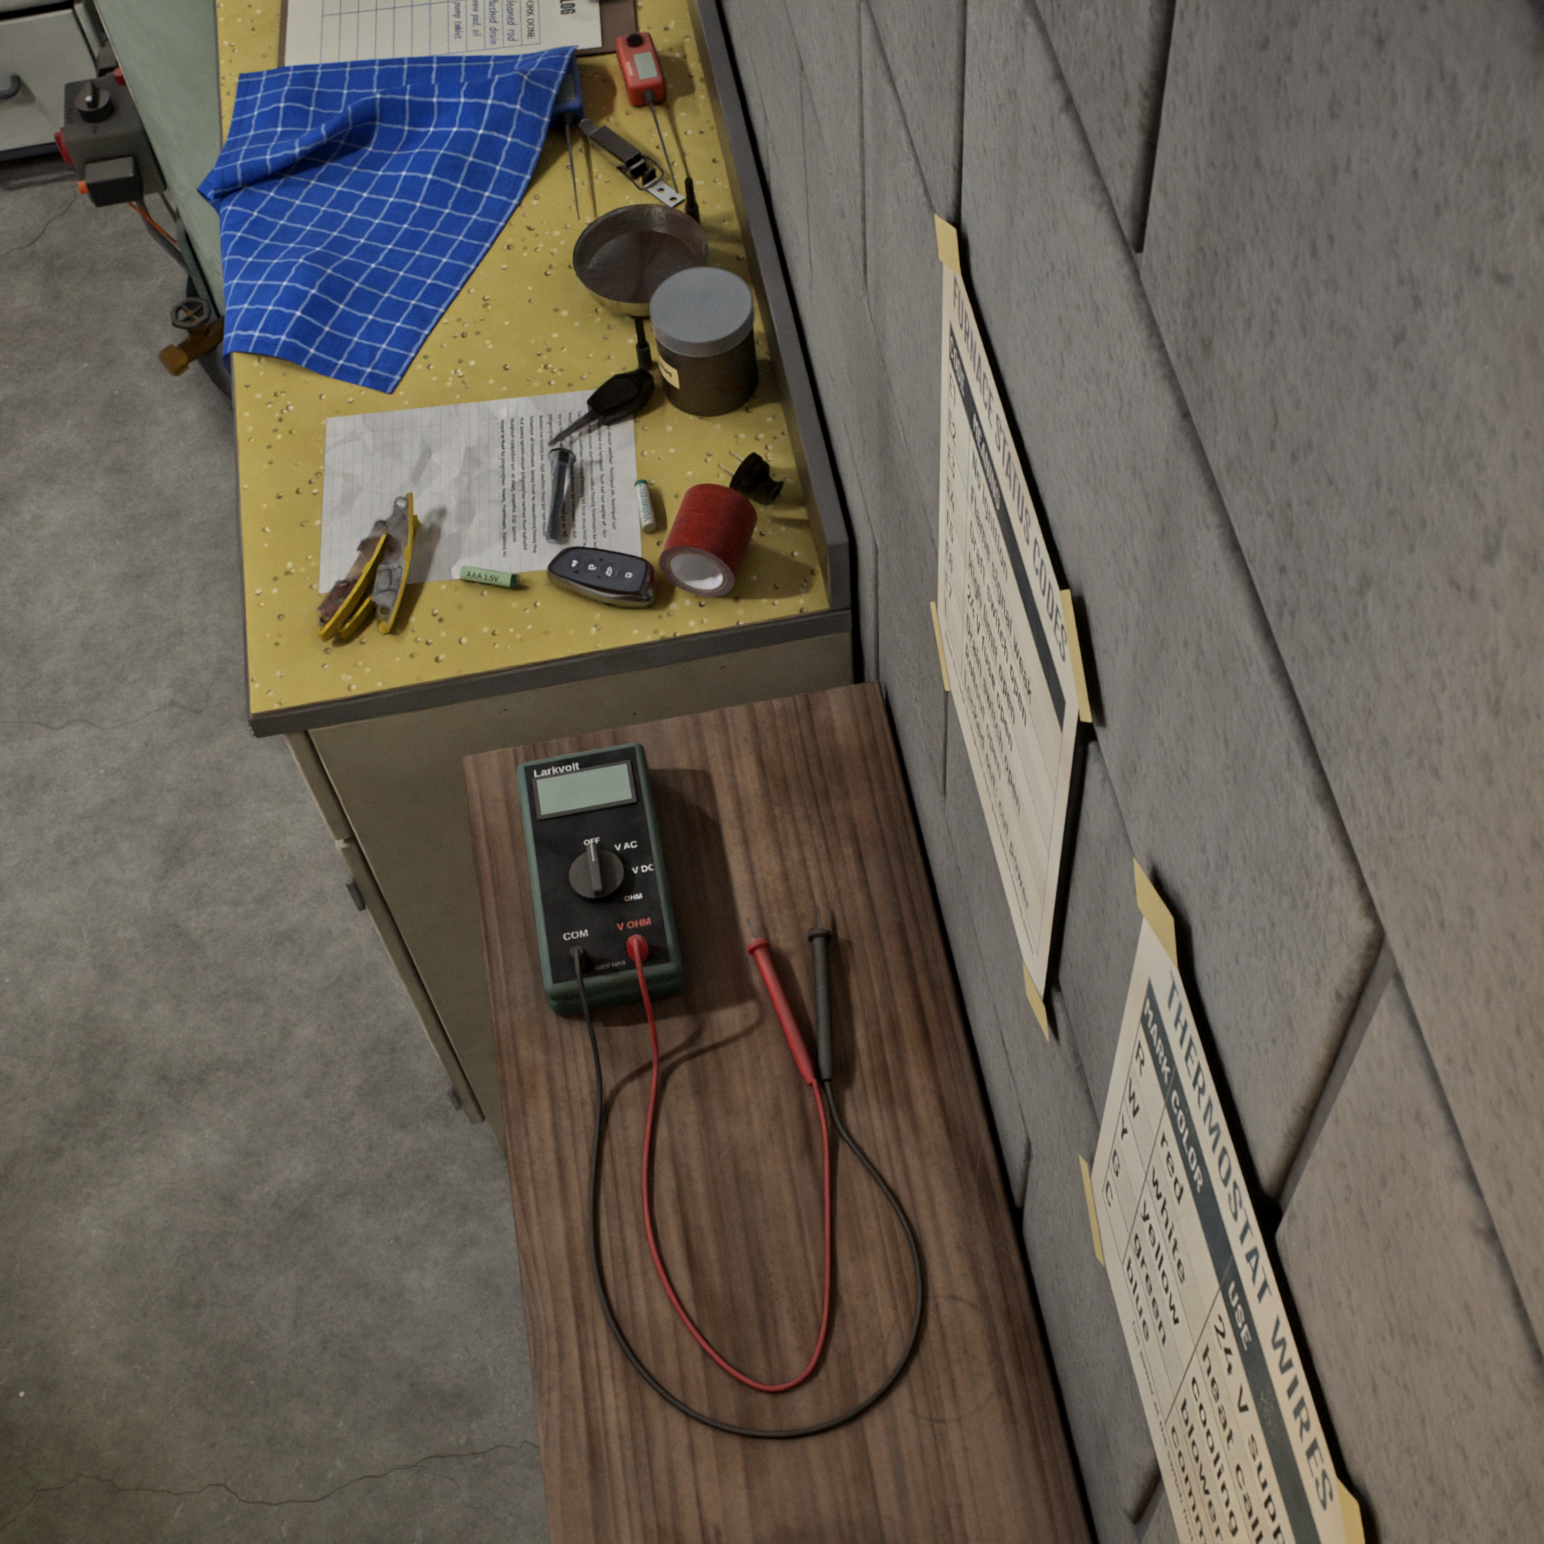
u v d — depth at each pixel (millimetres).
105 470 2709
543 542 1499
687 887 1296
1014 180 679
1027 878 890
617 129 1724
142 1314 2106
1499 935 376
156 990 2301
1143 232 546
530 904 1297
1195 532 538
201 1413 2049
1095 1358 972
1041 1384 1120
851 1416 1115
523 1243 1181
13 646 2567
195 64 2189
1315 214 404
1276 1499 625
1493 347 334
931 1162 1190
